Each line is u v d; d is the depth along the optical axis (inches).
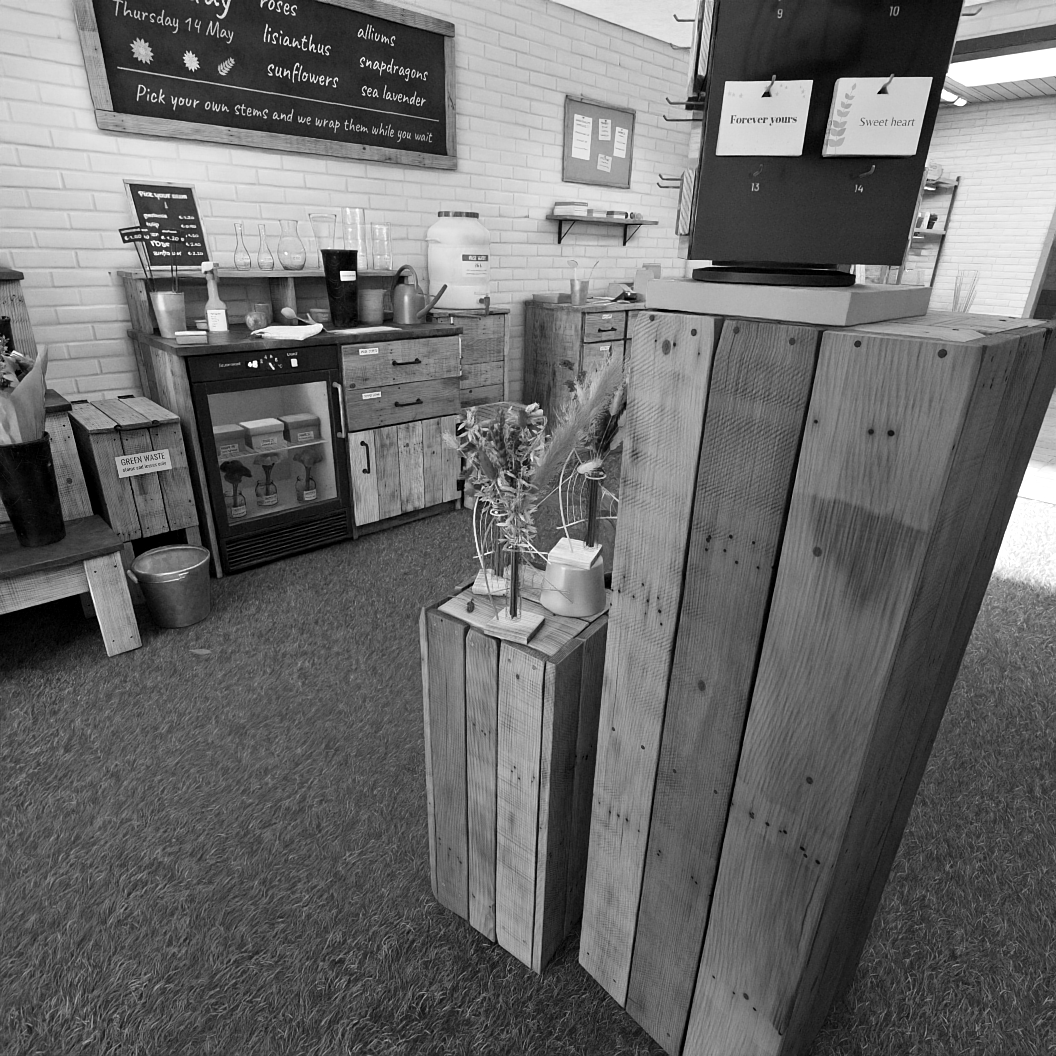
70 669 77.36
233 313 109.99
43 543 74.93
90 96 89.31
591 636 38.94
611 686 36.91
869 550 24.45
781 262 25.23
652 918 39.43
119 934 48.70
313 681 77.26
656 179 169.16
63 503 81.67
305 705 72.86
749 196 24.54
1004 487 29.48
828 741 27.71
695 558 30.40
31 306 91.97
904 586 23.84
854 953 43.13
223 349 88.39
